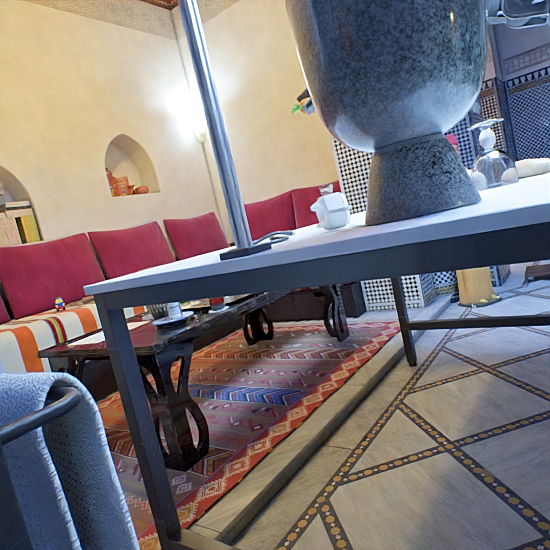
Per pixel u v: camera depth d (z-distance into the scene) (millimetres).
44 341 2349
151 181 4222
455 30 564
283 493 1383
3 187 3306
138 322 2088
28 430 253
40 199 3275
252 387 2214
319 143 3923
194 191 4531
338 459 1501
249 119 4299
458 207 640
